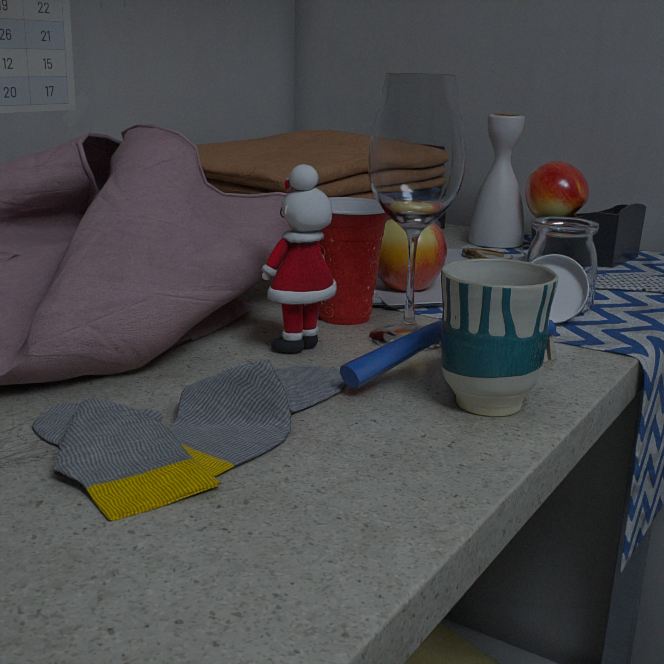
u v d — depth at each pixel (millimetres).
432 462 536
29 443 548
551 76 1181
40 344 608
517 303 566
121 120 1115
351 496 492
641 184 1151
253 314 831
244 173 973
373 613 389
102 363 640
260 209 828
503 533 504
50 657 355
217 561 426
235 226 793
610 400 671
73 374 636
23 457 529
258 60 1324
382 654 386
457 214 1309
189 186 795
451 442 564
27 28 972
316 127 1409
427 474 520
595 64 1146
